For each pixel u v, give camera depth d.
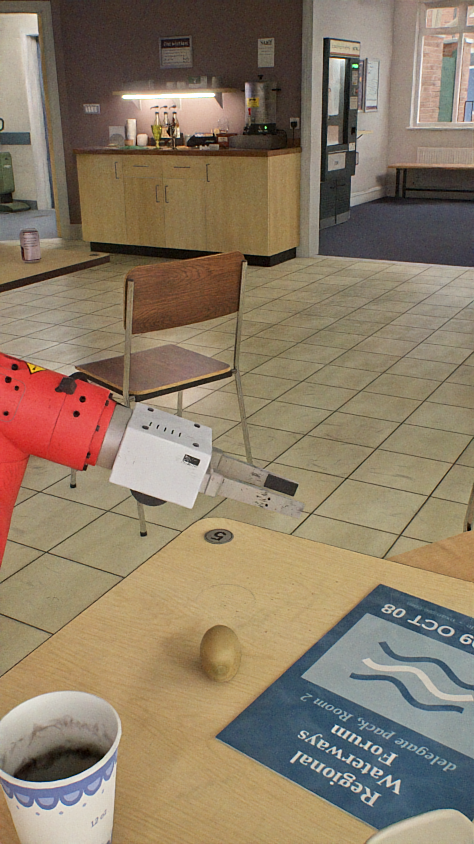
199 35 6.759
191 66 6.869
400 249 7.229
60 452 0.713
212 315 2.485
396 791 0.635
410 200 10.719
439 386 3.768
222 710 0.727
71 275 6.389
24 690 0.757
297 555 0.974
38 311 5.287
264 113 6.417
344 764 0.662
